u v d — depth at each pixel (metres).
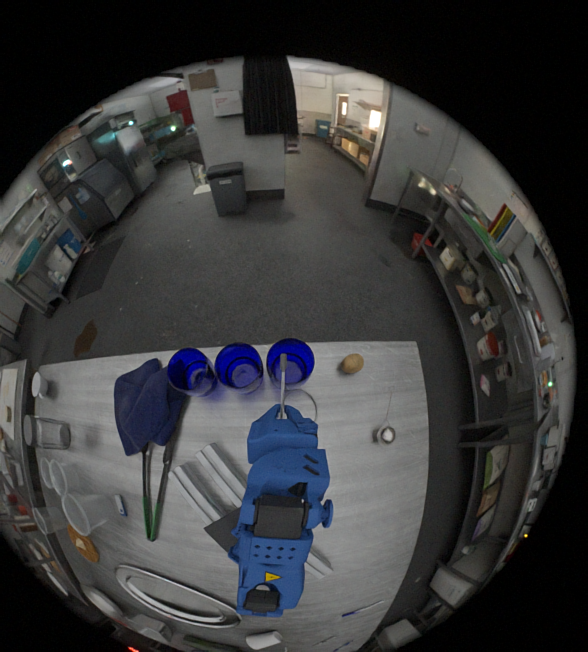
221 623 0.235
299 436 0.181
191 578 0.319
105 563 0.302
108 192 1.504
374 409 0.429
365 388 0.443
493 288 0.976
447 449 1.102
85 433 0.442
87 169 0.995
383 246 1.639
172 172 2.587
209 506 0.354
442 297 1.462
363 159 1.958
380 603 0.230
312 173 2.161
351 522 0.359
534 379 0.339
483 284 1.117
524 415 0.412
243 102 0.583
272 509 0.118
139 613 0.210
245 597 0.106
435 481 1.043
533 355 0.361
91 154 0.829
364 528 0.349
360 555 0.324
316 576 0.286
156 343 1.458
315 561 0.302
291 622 0.243
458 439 1.108
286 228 1.724
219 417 0.444
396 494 0.366
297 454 0.170
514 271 0.451
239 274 1.580
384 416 0.423
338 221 1.750
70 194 1.058
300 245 1.647
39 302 1.425
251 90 0.421
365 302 1.461
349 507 0.371
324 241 1.656
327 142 3.053
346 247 1.631
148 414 0.396
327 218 1.766
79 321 1.614
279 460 0.161
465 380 1.233
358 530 0.349
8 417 0.387
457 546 0.586
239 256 1.639
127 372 0.481
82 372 0.496
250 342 1.415
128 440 0.432
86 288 1.740
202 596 0.285
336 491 0.385
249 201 1.911
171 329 1.481
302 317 1.446
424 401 0.423
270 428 0.192
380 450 0.402
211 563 0.339
